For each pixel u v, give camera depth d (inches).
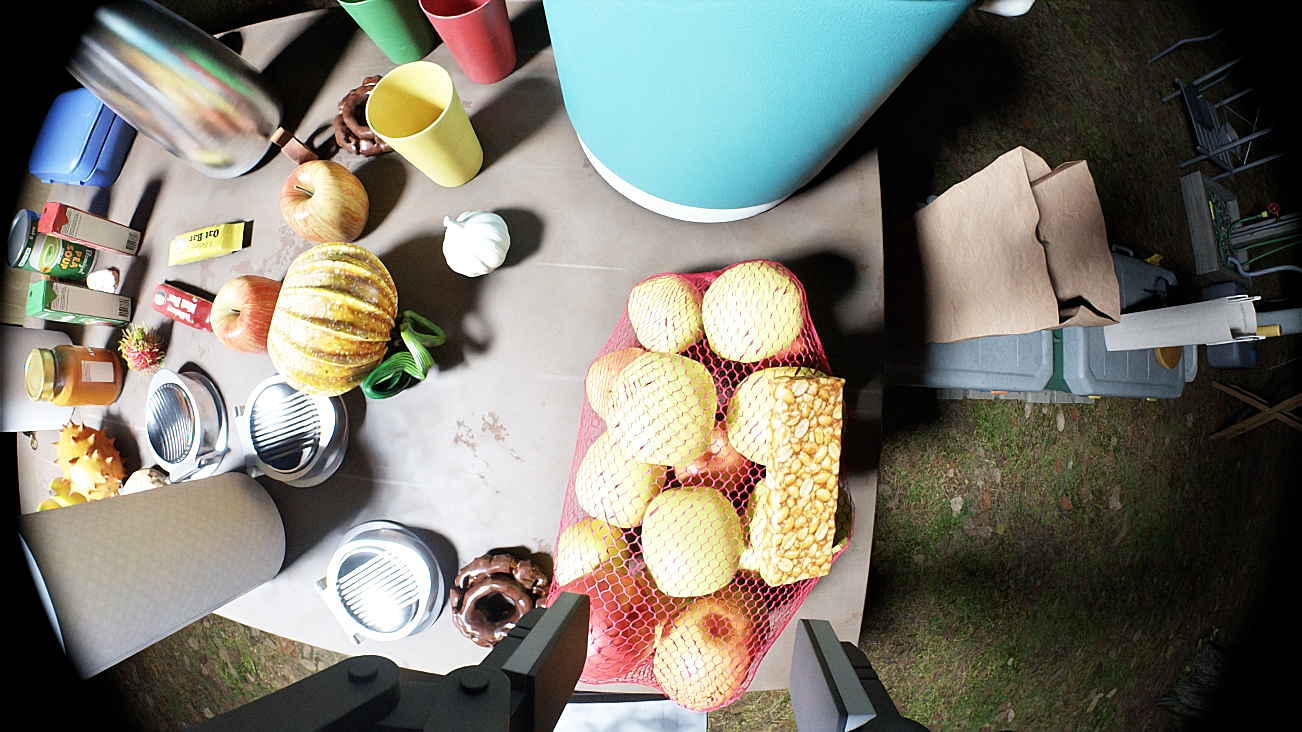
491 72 14.33
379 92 10.98
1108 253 18.32
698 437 9.30
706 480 11.63
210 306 13.29
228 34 14.46
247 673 41.66
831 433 8.68
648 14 6.23
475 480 14.00
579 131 12.70
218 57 9.99
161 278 13.53
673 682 9.37
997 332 21.66
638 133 10.04
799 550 8.55
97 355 11.75
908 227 28.69
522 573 13.02
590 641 8.56
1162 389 33.17
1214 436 53.22
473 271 13.22
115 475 11.63
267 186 14.16
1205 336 22.35
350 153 14.02
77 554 5.53
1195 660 50.75
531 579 13.07
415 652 13.35
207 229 13.10
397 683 2.17
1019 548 49.93
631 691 13.78
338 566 12.27
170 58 8.18
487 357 14.32
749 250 15.17
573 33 7.99
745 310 9.94
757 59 6.58
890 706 2.44
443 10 12.48
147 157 13.77
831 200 15.53
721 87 7.49
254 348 11.95
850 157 15.73
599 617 8.79
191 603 8.63
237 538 10.99
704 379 9.84
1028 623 49.31
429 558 13.32
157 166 13.79
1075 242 20.30
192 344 13.49
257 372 13.67
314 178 11.82
